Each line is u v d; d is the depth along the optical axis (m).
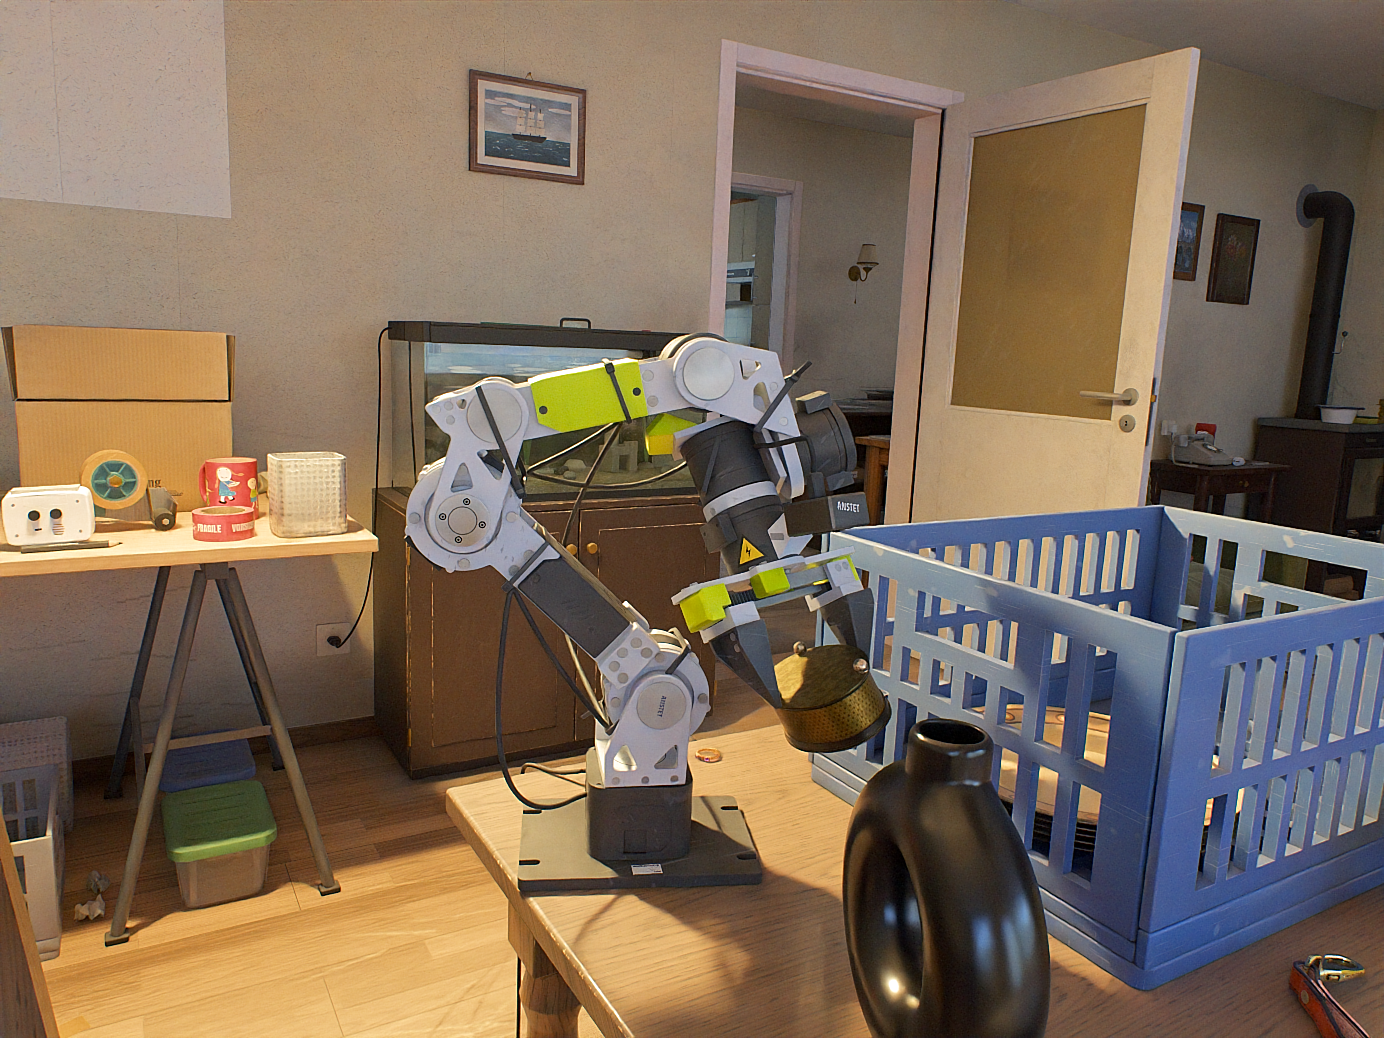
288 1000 1.709
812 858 0.776
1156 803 0.609
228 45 2.381
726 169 3.103
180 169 2.371
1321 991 0.607
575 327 2.785
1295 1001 0.626
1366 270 4.922
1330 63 4.146
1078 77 3.016
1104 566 3.033
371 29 2.533
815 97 3.386
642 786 0.739
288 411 2.584
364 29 2.524
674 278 3.084
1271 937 0.695
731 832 0.792
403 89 2.595
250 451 2.554
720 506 0.718
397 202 2.634
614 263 2.974
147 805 1.832
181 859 1.913
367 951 1.852
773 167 5.469
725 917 0.691
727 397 0.696
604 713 0.774
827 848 0.792
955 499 3.524
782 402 0.703
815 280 5.736
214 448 2.092
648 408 0.698
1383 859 0.765
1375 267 4.887
